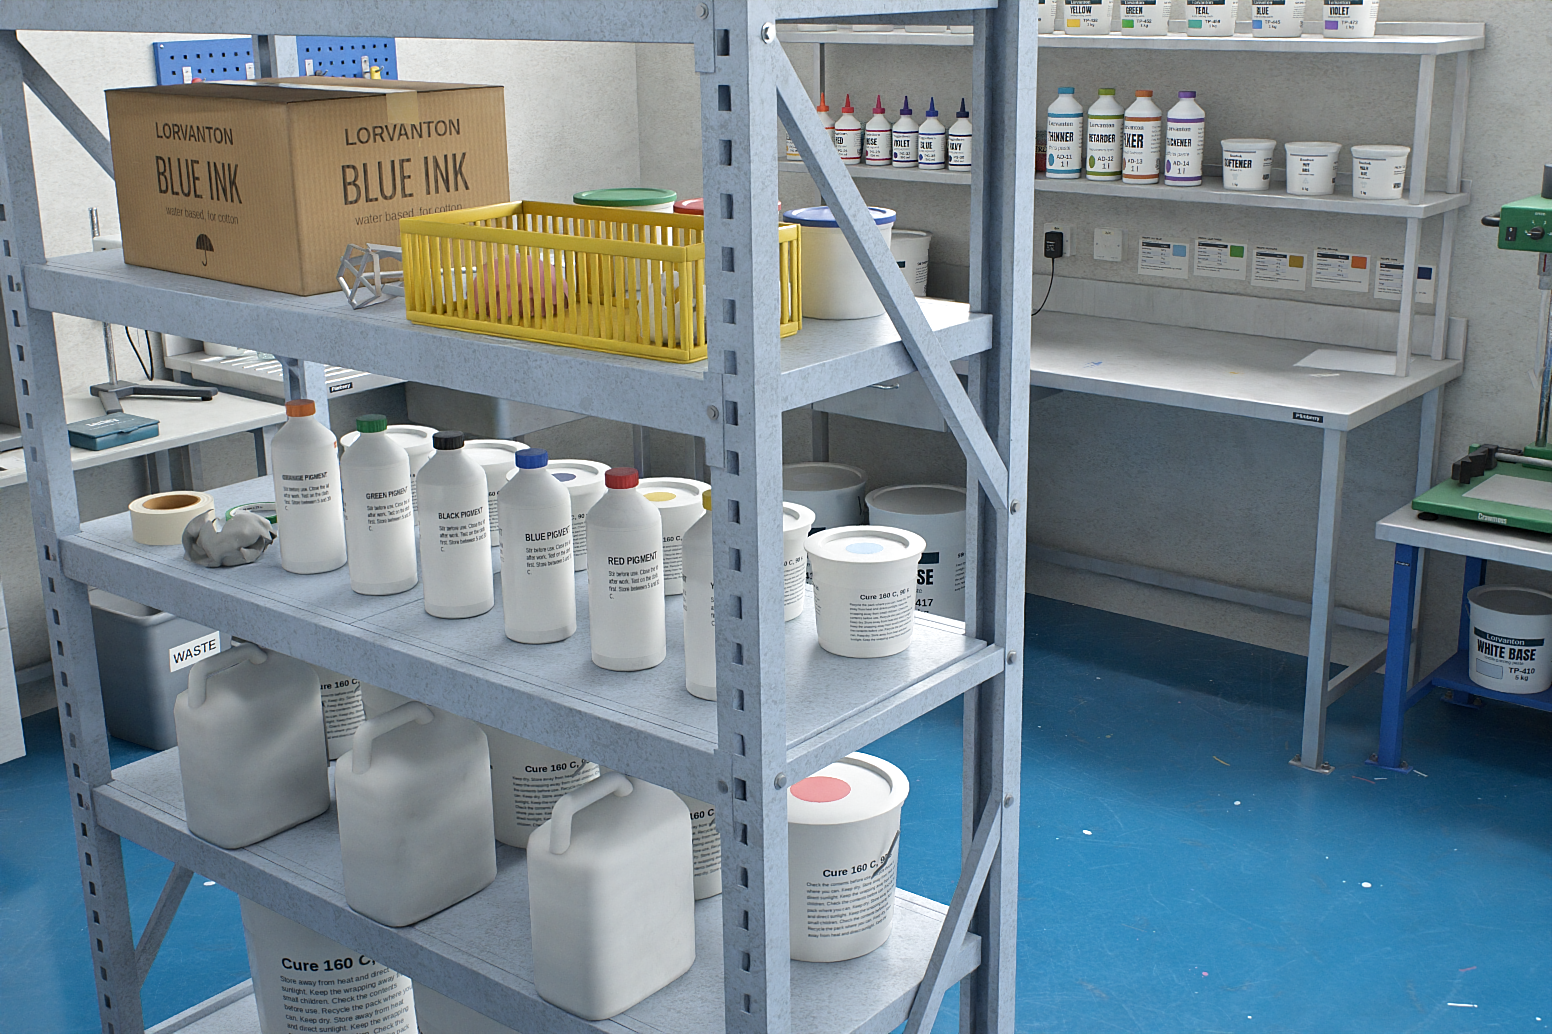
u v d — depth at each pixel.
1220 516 5.039
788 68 1.738
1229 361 4.510
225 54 4.805
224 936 3.621
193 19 2.211
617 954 2.161
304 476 2.485
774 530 1.836
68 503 2.710
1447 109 4.407
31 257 2.602
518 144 5.670
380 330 2.122
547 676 2.151
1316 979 3.408
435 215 2.129
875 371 1.966
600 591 2.139
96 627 4.453
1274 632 5.016
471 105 2.445
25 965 3.526
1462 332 4.466
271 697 2.605
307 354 2.221
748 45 1.685
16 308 2.624
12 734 4.056
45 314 2.633
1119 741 4.453
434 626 2.320
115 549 2.649
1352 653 4.885
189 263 2.471
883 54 5.388
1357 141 4.562
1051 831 4.000
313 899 2.493
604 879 2.124
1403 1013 3.294
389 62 5.216
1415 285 4.263
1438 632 4.721
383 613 2.369
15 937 3.629
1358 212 4.273
